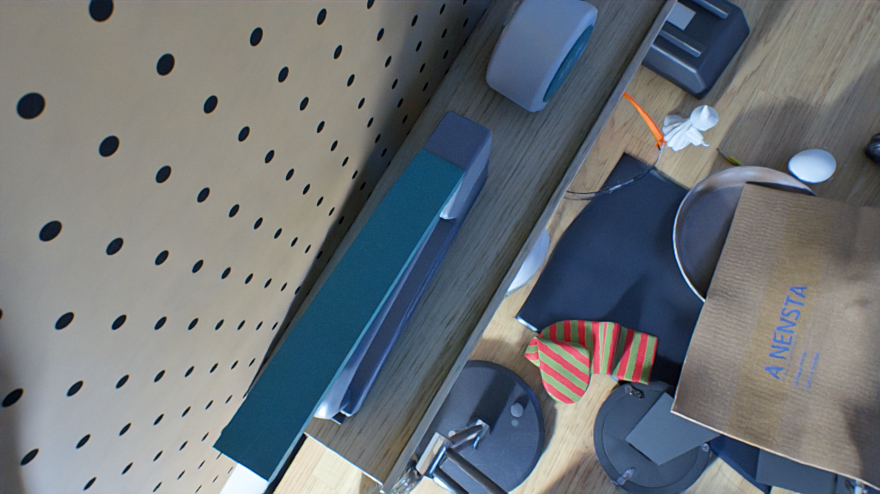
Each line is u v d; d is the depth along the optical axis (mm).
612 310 717
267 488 746
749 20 769
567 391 701
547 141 367
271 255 272
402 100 326
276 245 271
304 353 213
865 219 654
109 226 155
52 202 133
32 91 113
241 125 188
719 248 710
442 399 334
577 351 698
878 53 750
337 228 344
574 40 305
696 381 634
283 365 210
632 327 711
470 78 378
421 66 325
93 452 215
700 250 710
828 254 643
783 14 767
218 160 187
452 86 378
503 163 367
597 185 745
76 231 145
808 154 695
